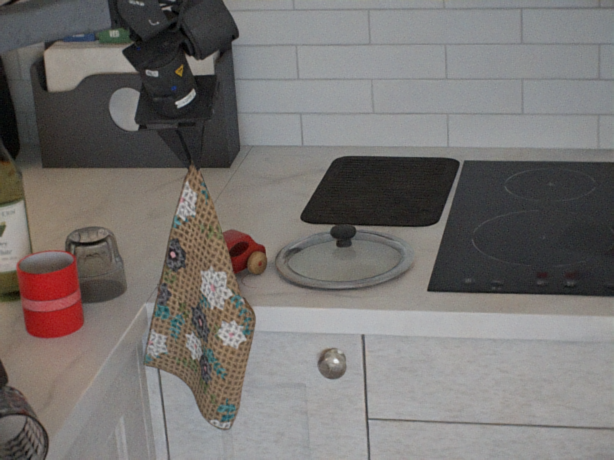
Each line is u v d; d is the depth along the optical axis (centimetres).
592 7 241.5
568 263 206.5
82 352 190.9
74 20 173.4
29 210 239.6
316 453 210.3
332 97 256.1
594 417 199.5
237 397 202.0
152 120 187.1
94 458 190.1
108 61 251.2
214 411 202.2
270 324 201.4
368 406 205.7
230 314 196.4
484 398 201.6
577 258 207.8
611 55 243.7
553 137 251.1
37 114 254.4
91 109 252.4
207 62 248.4
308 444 210.3
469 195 232.8
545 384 199.0
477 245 214.3
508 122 251.6
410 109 254.2
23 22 171.0
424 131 255.2
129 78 249.2
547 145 251.8
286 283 207.1
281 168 250.8
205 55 182.5
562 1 241.9
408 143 256.6
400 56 250.9
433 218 224.9
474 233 218.5
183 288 201.1
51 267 199.5
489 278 203.5
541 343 196.8
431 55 249.8
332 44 252.6
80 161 256.5
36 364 188.4
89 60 251.7
